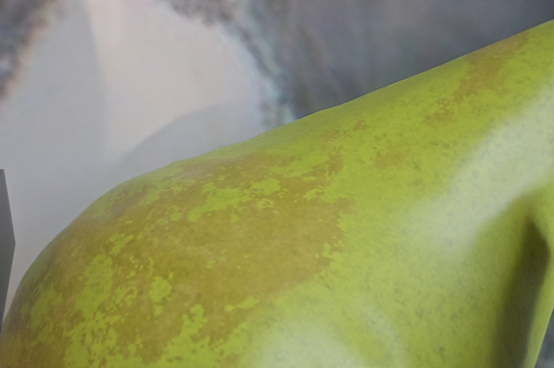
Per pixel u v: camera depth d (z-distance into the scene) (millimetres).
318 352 110
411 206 124
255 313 111
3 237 125
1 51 152
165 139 156
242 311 111
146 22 152
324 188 124
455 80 135
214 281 113
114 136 156
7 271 126
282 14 152
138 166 157
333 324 112
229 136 156
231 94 155
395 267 119
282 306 112
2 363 126
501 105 131
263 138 136
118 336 113
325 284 114
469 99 132
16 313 128
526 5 152
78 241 126
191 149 157
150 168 158
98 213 130
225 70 154
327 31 152
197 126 156
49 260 128
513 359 124
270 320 111
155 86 154
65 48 152
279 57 153
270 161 129
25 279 131
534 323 130
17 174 158
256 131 156
